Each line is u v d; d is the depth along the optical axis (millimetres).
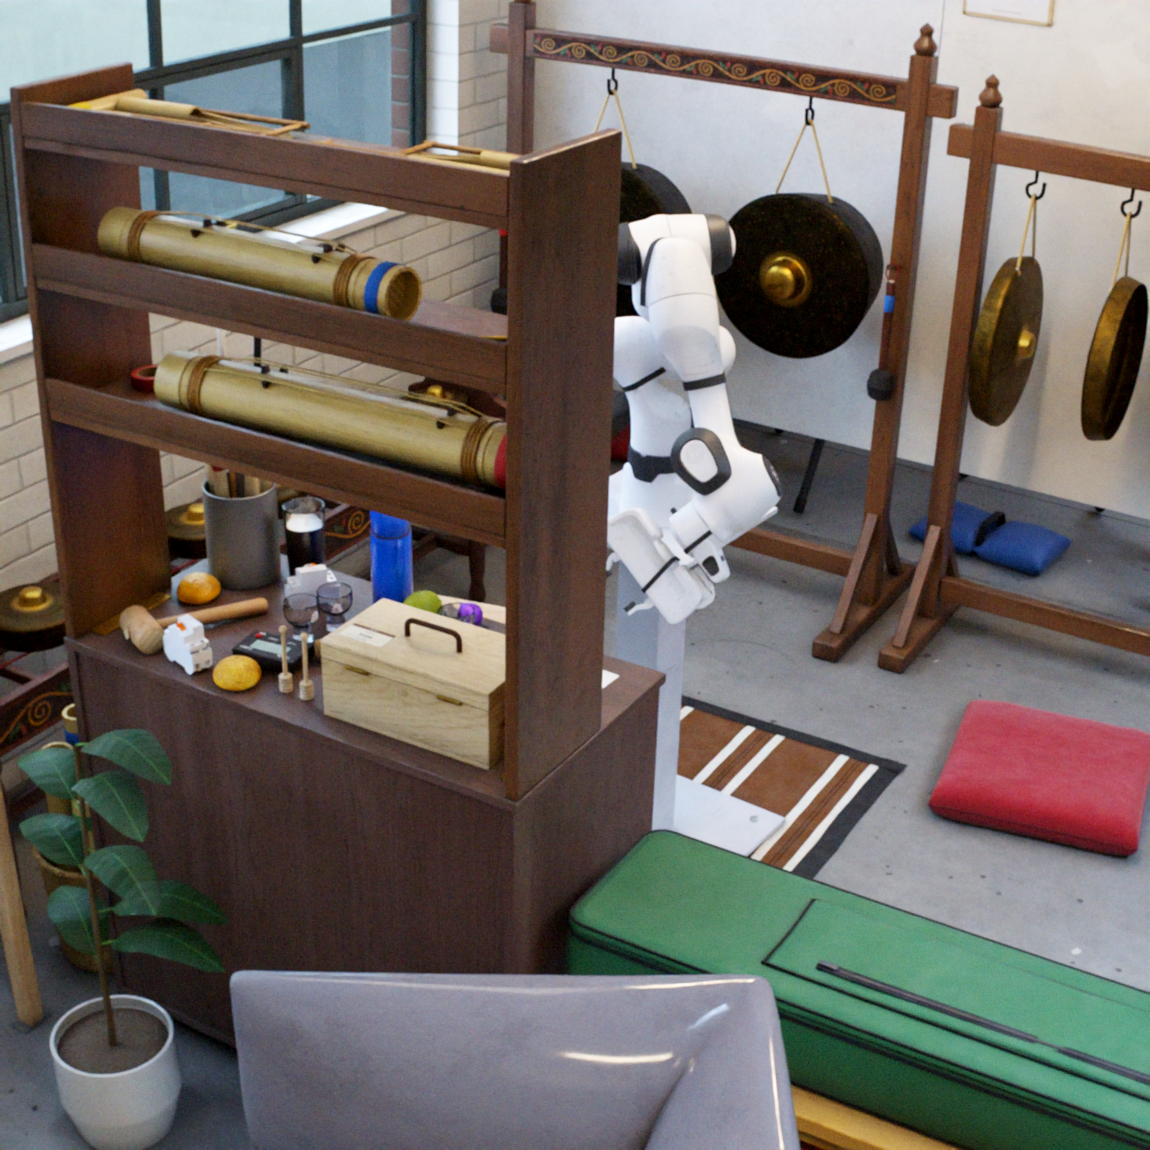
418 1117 2108
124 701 2716
